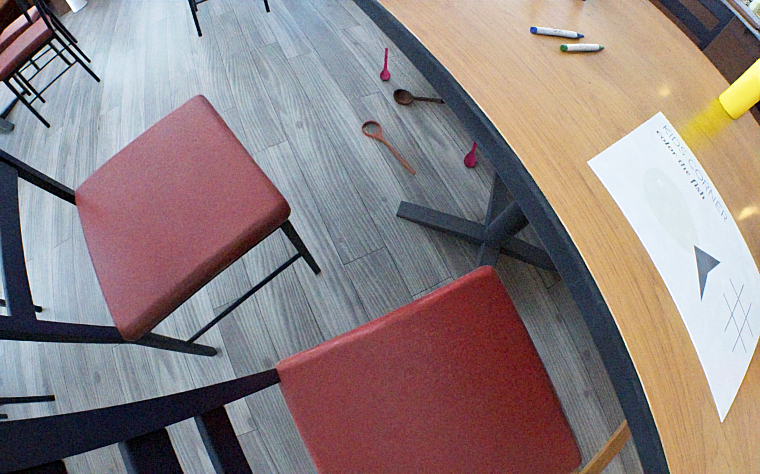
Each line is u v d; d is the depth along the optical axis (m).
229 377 0.822
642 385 0.151
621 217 0.195
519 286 0.936
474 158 1.086
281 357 0.850
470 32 0.264
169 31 1.428
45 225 0.975
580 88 0.245
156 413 0.163
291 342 0.867
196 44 1.357
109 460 0.686
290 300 0.910
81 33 1.554
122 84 1.268
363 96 1.199
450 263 0.960
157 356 0.829
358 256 0.962
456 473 0.361
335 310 0.903
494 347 0.426
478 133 0.237
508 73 0.243
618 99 0.246
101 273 0.449
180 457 0.722
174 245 0.471
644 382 0.151
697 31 0.457
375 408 0.396
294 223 0.996
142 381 0.797
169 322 0.870
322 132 1.128
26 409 0.696
